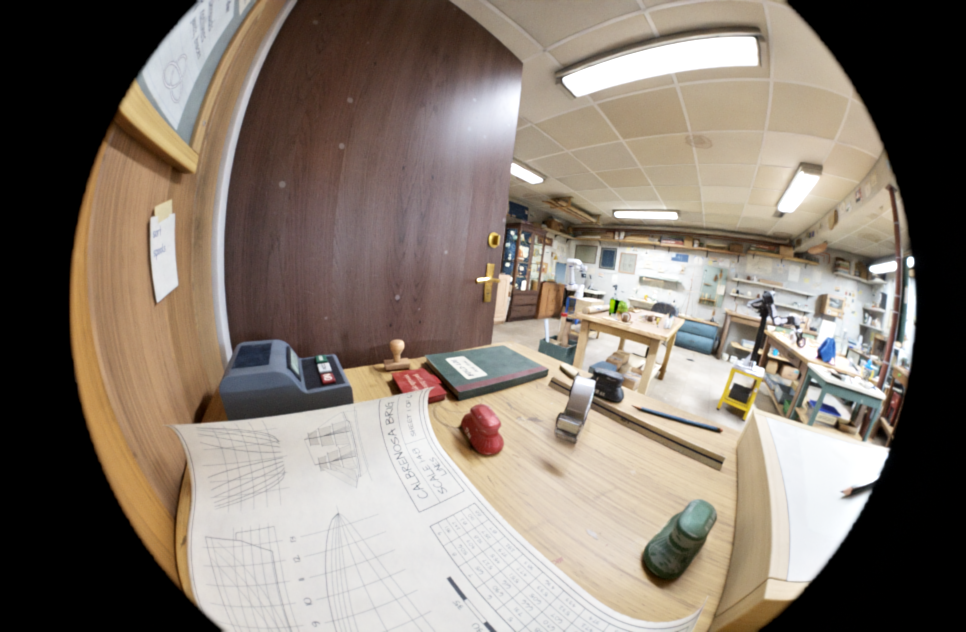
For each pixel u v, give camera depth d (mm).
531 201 4470
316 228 457
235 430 143
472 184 759
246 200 333
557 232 5255
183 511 68
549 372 513
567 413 314
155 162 83
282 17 196
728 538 116
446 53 548
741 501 143
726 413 1669
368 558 119
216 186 251
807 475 94
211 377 253
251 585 55
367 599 87
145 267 101
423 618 82
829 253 1911
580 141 1992
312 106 368
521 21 791
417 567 121
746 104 804
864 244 1050
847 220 854
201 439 120
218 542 69
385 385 380
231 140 245
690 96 995
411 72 500
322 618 60
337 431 213
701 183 2110
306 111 363
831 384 585
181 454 120
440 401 360
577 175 2844
